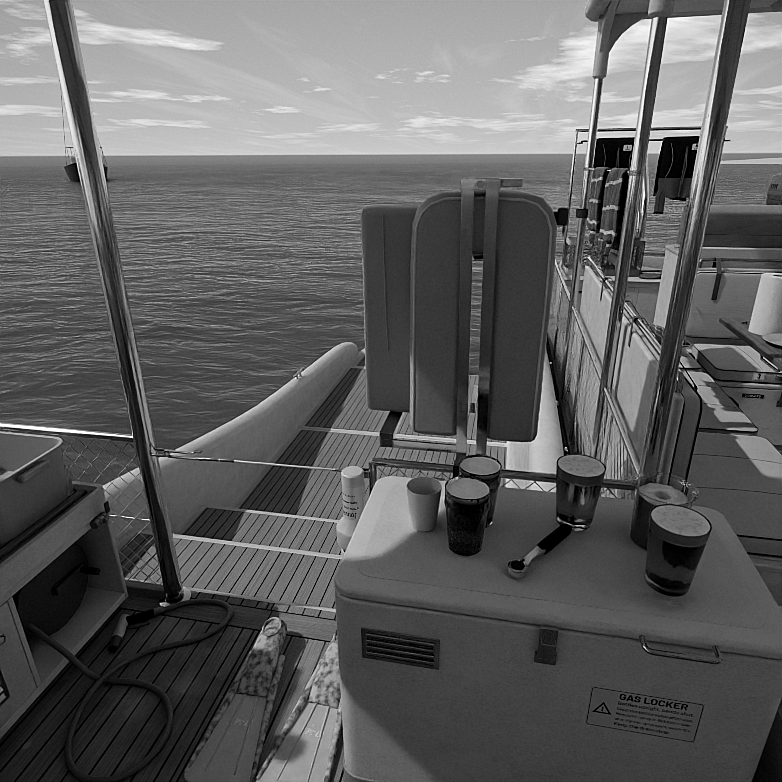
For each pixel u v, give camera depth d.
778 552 1.498
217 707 1.554
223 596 1.954
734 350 2.923
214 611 1.888
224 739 1.457
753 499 1.636
